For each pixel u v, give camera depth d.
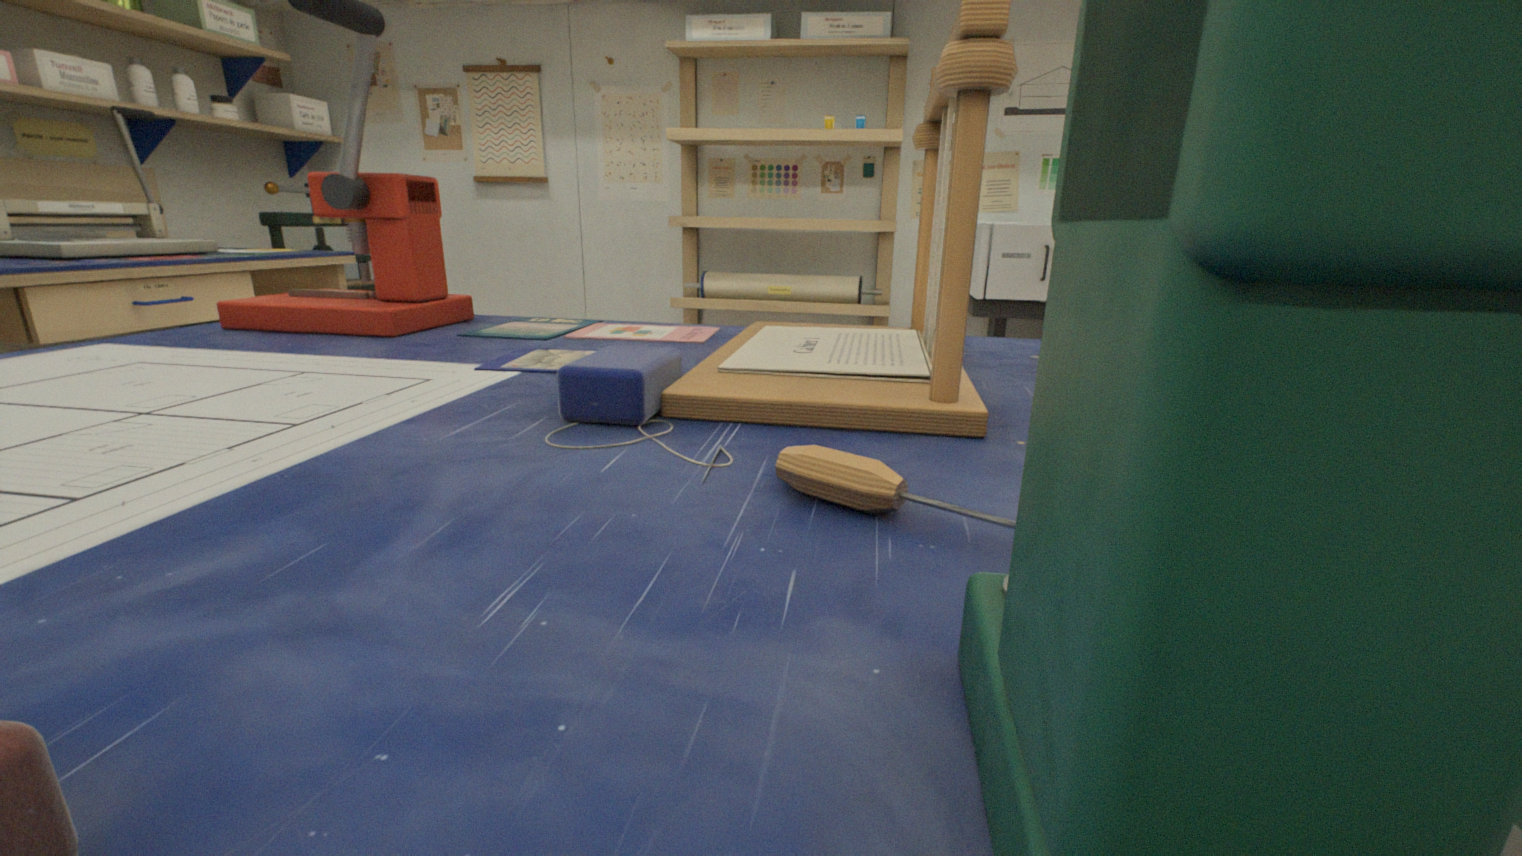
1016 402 0.498
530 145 2.760
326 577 0.237
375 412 0.435
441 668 0.191
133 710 0.172
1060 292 0.112
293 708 0.174
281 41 2.791
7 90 1.759
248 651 0.196
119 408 0.431
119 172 2.212
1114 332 0.085
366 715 0.172
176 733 0.165
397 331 0.702
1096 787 0.087
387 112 2.832
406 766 0.157
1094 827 0.088
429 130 2.828
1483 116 0.056
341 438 0.384
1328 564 0.073
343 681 0.185
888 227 2.463
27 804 0.119
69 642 0.199
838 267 2.739
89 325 1.552
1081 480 0.094
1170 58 0.074
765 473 0.345
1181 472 0.073
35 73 1.846
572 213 2.838
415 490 0.314
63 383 0.489
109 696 0.177
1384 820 0.081
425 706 0.176
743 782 0.154
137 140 2.253
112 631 0.204
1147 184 0.078
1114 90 0.091
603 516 0.291
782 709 0.178
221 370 0.540
